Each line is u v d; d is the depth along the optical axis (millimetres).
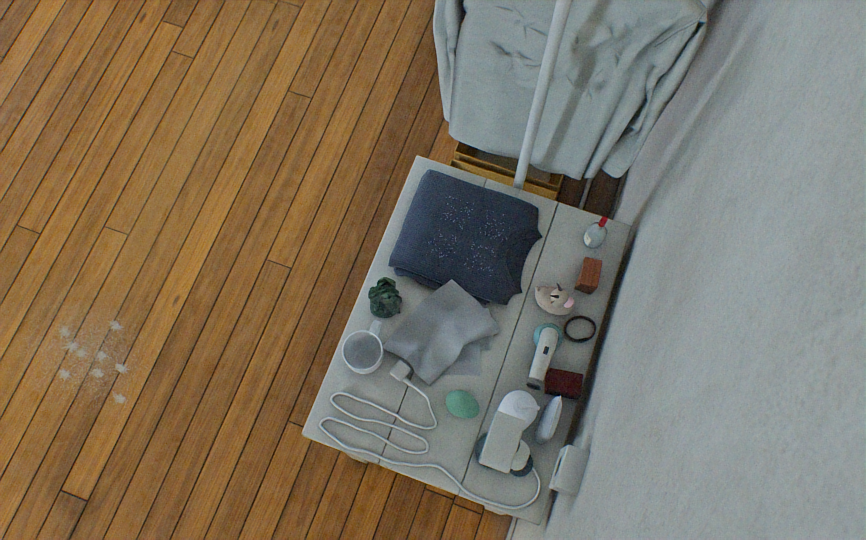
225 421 2454
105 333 2549
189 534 2348
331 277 2603
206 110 2809
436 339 1732
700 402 831
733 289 855
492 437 1430
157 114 2805
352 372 1730
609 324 1750
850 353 522
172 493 2387
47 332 2555
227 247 2640
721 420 741
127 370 2509
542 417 1616
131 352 2528
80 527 2358
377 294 1644
